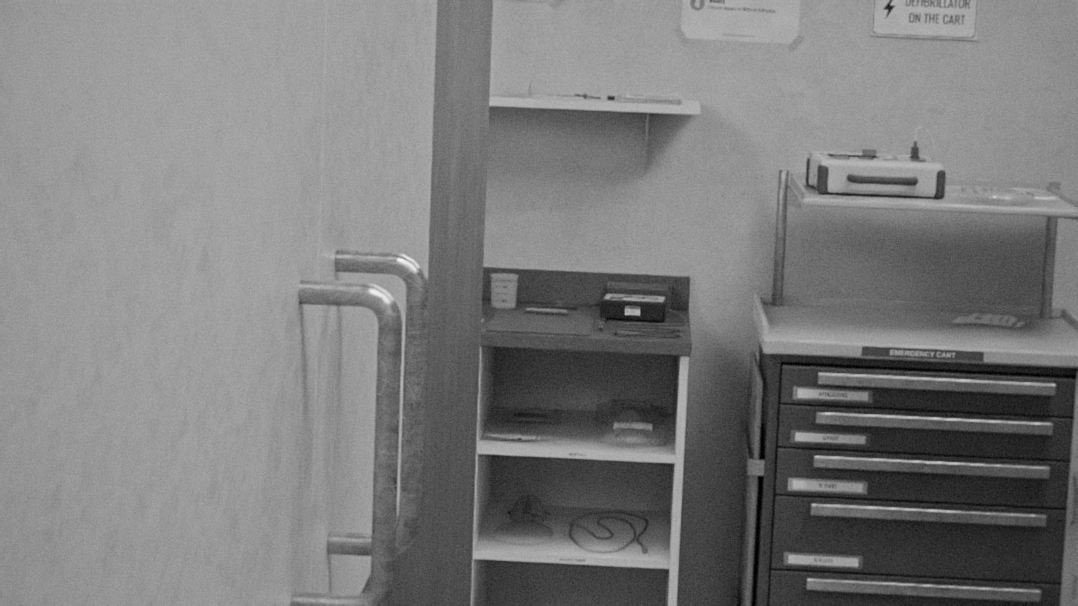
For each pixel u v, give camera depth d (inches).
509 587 224.61
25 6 15.79
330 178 31.29
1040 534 196.72
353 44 33.03
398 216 40.05
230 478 24.64
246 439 25.53
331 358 32.23
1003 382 193.83
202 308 22.63
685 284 218.93
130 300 19.44
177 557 21.96
